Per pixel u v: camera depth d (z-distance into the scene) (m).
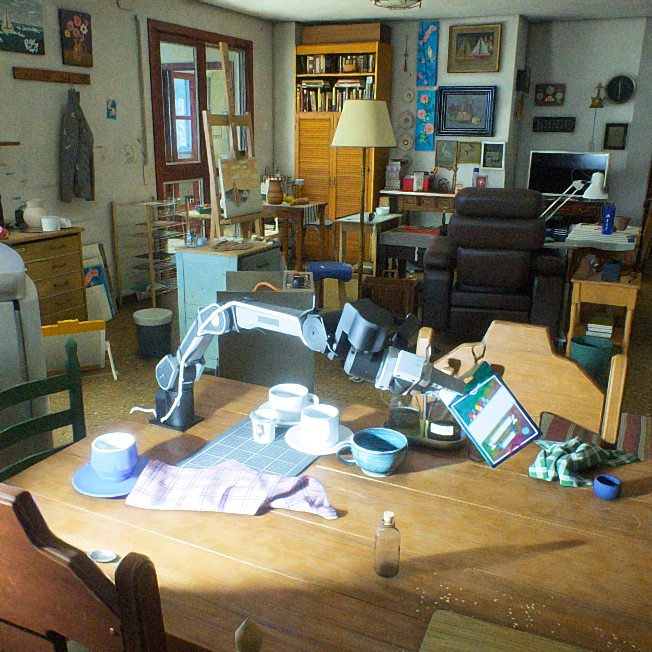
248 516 1.194
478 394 1.066
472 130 6.695
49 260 3.977
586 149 6.806
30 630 0.868
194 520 1.180
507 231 4.133
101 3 4.865
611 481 1.296
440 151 6.894
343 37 6.706
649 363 4.282
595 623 0.947
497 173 6.717
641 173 6.730
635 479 1.340
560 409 1.492
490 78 6.525
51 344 3.782
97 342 3.910
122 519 1.179
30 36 4.337
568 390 1.479
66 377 1.771
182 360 1.443
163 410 1.552
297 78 6.957
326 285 6.265
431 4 5.848
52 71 4.537
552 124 6.872
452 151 6.842
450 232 4.235
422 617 0.954
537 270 4.299
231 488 1.248
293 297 2.872
